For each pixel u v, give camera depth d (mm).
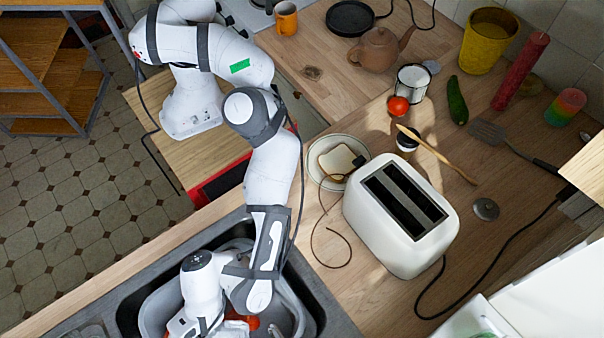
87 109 2432
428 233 858
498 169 1140
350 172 1139
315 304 1026
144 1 2773
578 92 1140
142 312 1009
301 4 1545
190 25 987
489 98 1270
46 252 2044
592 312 557
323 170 1146
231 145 1216
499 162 1152
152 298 1025
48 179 2267
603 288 515
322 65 1380
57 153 2355
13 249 2062
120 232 2079
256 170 894
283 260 899
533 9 1182
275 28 1487
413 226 908
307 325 1113
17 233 2107
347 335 936
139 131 2407
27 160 2340
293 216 1098
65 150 2363
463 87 1298
